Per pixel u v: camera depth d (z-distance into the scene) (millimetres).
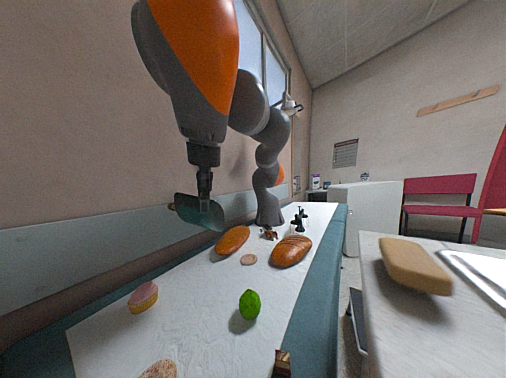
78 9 522
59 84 481
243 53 1189
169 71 244
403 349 133
